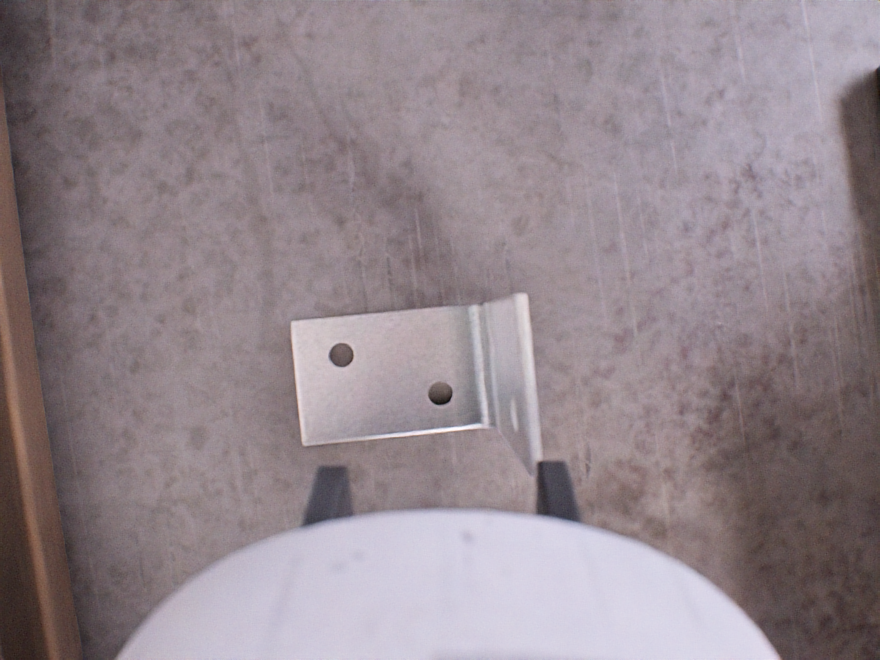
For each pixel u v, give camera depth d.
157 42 0.152
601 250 0.154
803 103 0.155
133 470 0.152
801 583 0.156
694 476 0.155
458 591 0.052
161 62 0.152
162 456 0.152
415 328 0.151
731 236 0.155
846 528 0.156
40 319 0.152
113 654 0.152
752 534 0.155
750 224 0.155
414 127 0.153
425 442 0.154
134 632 0.152
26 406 0.143
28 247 0.151
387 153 0.153
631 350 0.155
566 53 0.154
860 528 0.156
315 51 0.153
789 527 0.156
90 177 0.152
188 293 0.152
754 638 0.059
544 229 0.154
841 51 0.155
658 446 0.155
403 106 0.153
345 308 0.153
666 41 0.154
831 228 0.155
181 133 0.152
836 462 0.156
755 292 0.155
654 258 0.155
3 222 0.144
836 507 0.156
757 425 0.155
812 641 0.156
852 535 0.156
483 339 0.150
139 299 0.152
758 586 0.155
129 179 0.152
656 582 0.058
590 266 0.154
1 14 0.151
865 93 0.156
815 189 0.155
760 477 0.155
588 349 0.154
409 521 0.063
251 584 0.058
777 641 0.156
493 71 0.154
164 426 0.152
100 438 0.152
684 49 0.155
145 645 0.058
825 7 0.155
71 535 0.152
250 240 0.153
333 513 0.085
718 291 0.155
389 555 0.057
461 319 0.151
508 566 0.055
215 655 0.051
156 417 0.152
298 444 0.153
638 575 0.058
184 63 0.152
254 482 0.153
